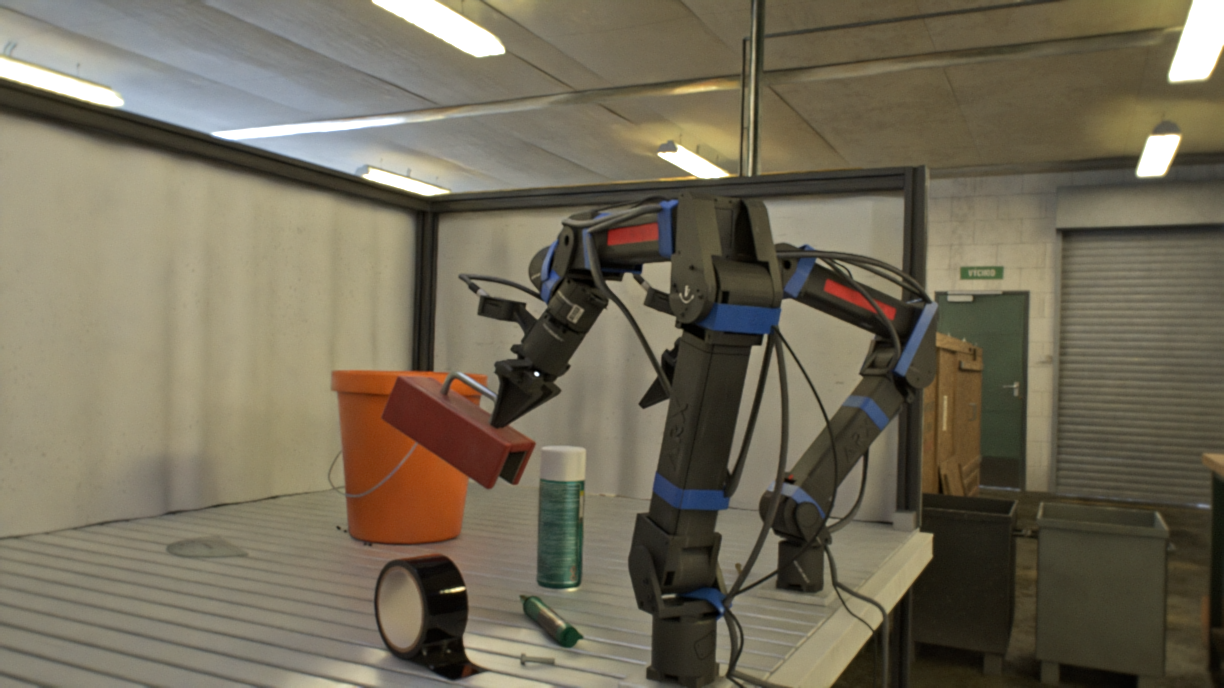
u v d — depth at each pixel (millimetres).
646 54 6270
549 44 6158
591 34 5903
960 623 3713
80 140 1596
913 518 1809
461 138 8849
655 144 8849
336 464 2181
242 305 1912
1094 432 9284
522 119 8085
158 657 938
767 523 856
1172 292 9059
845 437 1278
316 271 2092
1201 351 8932
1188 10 5250
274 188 1993
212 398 1860
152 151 1716
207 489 1849
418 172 10462
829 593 1248
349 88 7266
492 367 2342
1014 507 3875
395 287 2333
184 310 1795
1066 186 9241
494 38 5529
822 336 1987
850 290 1283
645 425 2147
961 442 6943
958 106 7295
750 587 868
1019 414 9635
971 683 3567
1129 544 3468
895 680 1846
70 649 955
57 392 1561
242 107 7952
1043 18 5417
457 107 7732
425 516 1538
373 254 2267
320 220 2099
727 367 852
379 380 1498
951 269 9968
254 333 1942
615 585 1308
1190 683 3647
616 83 6970
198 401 1818
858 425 1286
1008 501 4106
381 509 1526
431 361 2391
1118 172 9314
